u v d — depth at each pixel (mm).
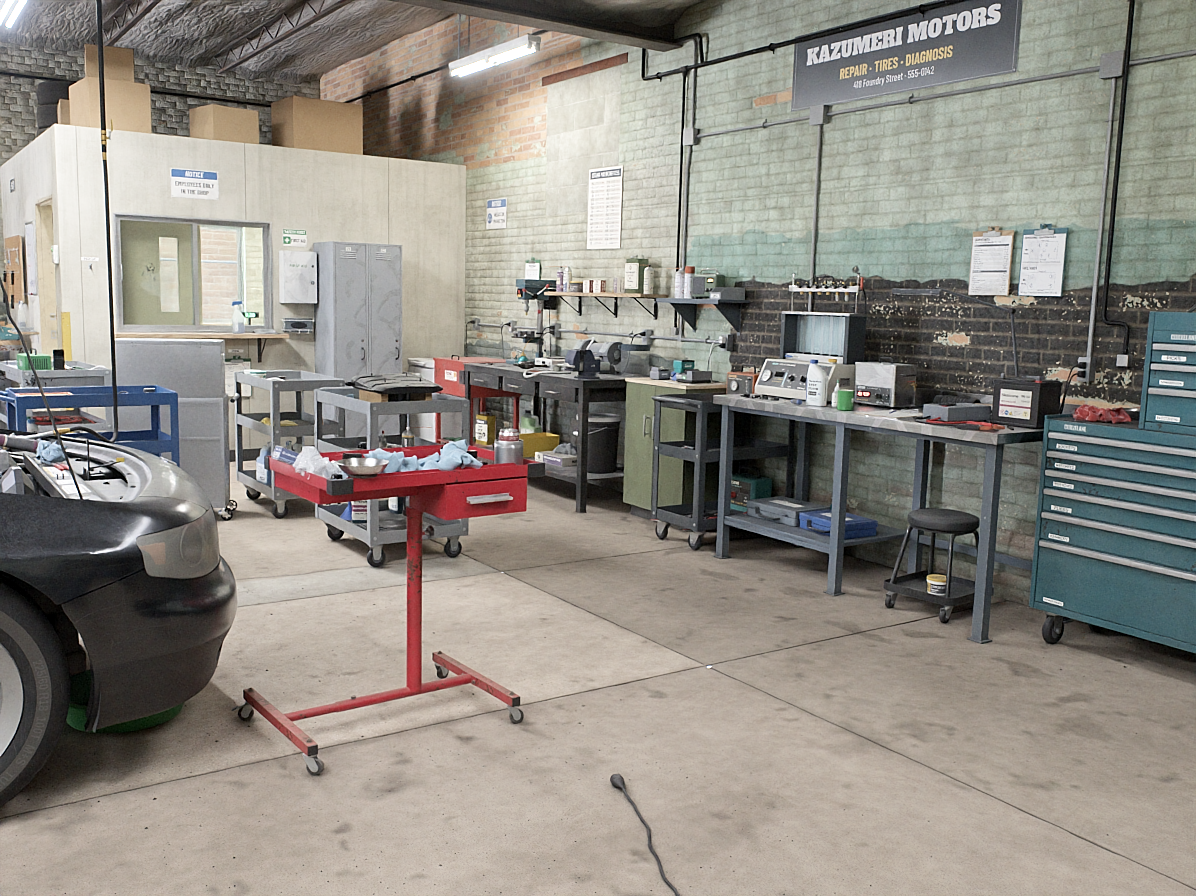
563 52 8266
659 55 7295
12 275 9813
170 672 3020
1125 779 3290
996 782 3245
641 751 3398
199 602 3071
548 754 3357
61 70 11061
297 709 3662
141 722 3443
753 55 6537
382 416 9055
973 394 5329
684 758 3354
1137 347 4670
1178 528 4056
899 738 3555
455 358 8952
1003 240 5159
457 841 2807
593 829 2890
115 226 8138
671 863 2727
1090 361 4799
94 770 3161
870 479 5959
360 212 9187
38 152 8576
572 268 8334
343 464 3186
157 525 2976
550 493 7817
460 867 2680
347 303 8758
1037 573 4561
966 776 3281
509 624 4674
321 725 3533
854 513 6071
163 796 3011
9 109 10851
